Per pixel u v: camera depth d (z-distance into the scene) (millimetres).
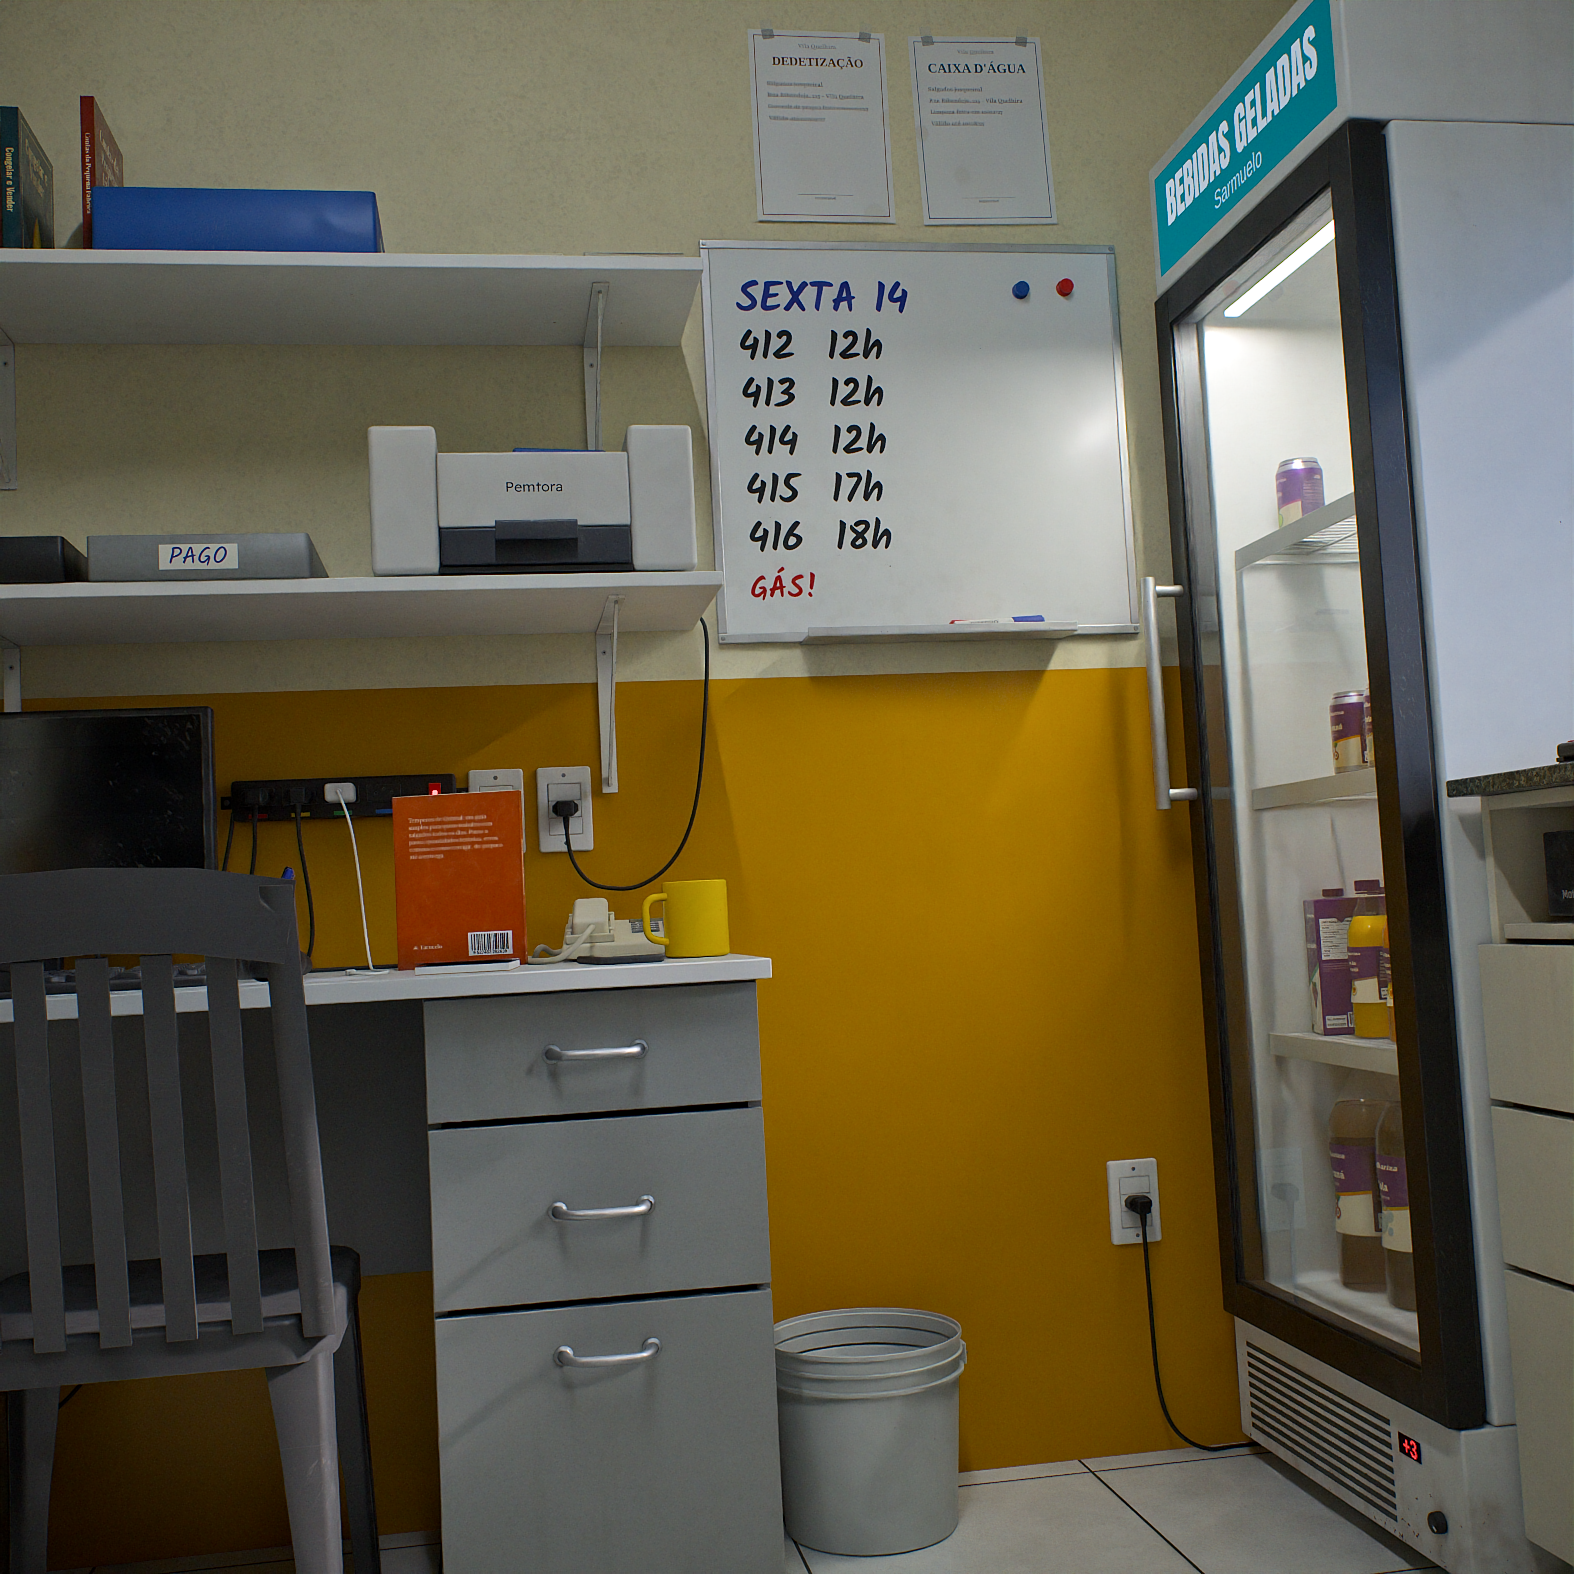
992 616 2565
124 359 2400
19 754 2164
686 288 2298
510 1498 1851
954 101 2632
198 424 2409
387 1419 2343
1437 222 2024
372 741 2413
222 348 2423
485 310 2342
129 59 2435
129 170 2422
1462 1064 1950
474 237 2494
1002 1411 2481
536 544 2129
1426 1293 1940
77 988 1606
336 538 2428
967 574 2564
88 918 1598
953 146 2625
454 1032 1880
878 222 2597
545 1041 1896
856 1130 2480
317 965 2376
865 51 2615
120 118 2426
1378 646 1990
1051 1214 2517
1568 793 1801
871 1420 2163
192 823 2191
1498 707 1986
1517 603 2001
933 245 2596
